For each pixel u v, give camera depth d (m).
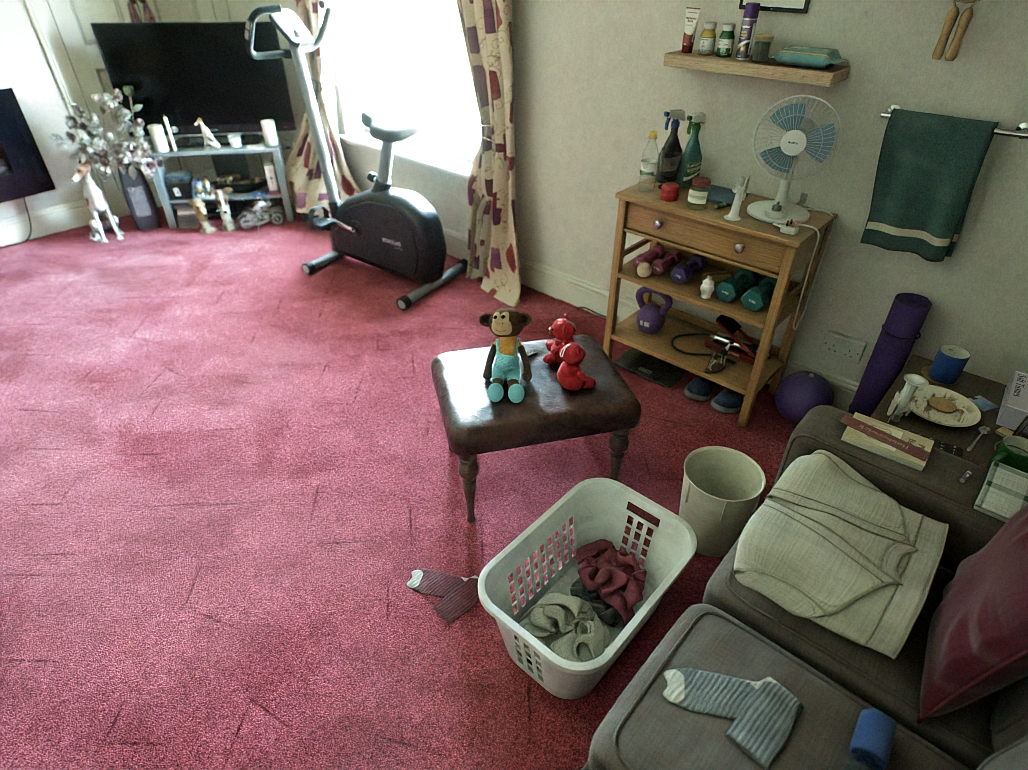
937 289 2.156
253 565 1.950
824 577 1.256
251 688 1.634
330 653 1.713
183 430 2.476
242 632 1.764
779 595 1.264
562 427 1.884
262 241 3.995
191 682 1.647
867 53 2.000
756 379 2.366
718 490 2.076
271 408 2.593
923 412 1.777
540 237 3.289
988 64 1.822
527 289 3.473
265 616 1.805
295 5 3.815
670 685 1.198
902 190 2.010
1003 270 2.010
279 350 2.953
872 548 1.317
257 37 3.785
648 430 2.487
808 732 1.128
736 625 1.311
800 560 1.282
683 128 2.510
